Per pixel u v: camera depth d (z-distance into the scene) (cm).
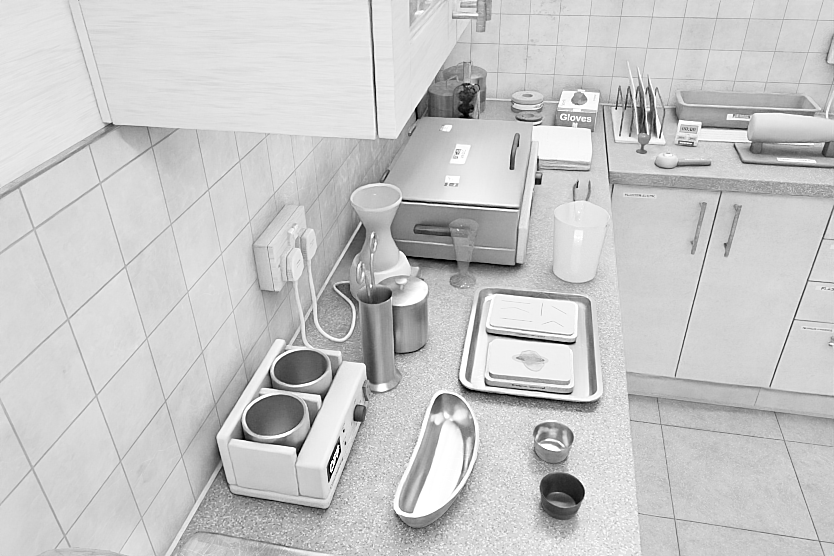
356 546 88.9
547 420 102.8
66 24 62.5
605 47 228.4
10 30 56.3
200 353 91.9
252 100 63.6
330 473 91.4
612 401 111.1
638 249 205.6
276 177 112.0
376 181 177.8
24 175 58.7
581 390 113.4
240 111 64.5
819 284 199.6
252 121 64.8
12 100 57.2
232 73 62.5
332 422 95.1
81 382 68.0
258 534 90.8
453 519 92.2
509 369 114.5
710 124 216.7
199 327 90.9
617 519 91.6
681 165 192.2
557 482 94.9
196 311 89.7
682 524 196.7
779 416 232.9
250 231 104.0
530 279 143.1
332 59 59.8
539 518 92.0
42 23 59.6
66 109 63.6
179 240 83.8
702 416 233.6
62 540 67.5
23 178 58.2
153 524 84.2
